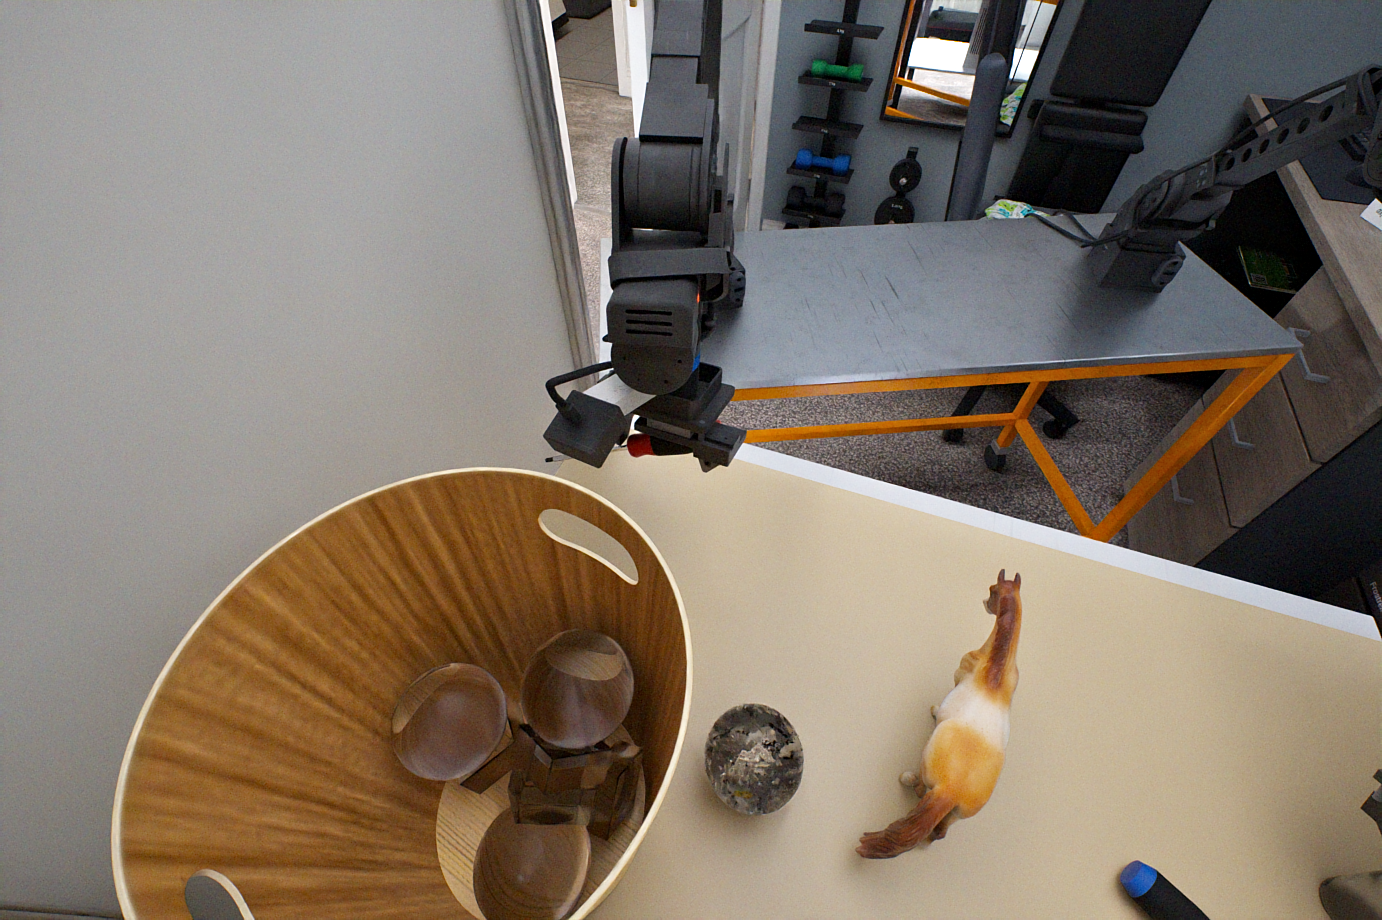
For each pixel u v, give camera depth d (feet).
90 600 0.983
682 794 1.706
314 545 1.145
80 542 0.947
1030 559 2.209
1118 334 3.002
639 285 1.273
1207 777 1.744
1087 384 6.378
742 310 3.129
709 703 1.869
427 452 1.669
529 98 1.636
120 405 0.946
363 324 1.342
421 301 1.490
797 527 2.297
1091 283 3.291
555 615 1.552
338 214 1.210
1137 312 3.120
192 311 1.006
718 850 1.620
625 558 2.206
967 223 3.713
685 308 1.219
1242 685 1.916
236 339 1.086
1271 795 1.716
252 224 1.058
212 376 1.065
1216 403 3.322
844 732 1.816
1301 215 3.943
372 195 1.274
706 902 1.548
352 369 1.347
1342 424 3.135
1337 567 3.663
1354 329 3.254
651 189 1.274
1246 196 5.572
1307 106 4.946
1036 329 3.028
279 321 1.154
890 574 2.166
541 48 1.568
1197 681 1.923
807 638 2.008
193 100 0.928
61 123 0.799
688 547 2.238
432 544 1.314
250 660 1.088
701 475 2.462
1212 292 3.235
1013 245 3.547
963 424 5.108
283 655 1.153
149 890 0.794
